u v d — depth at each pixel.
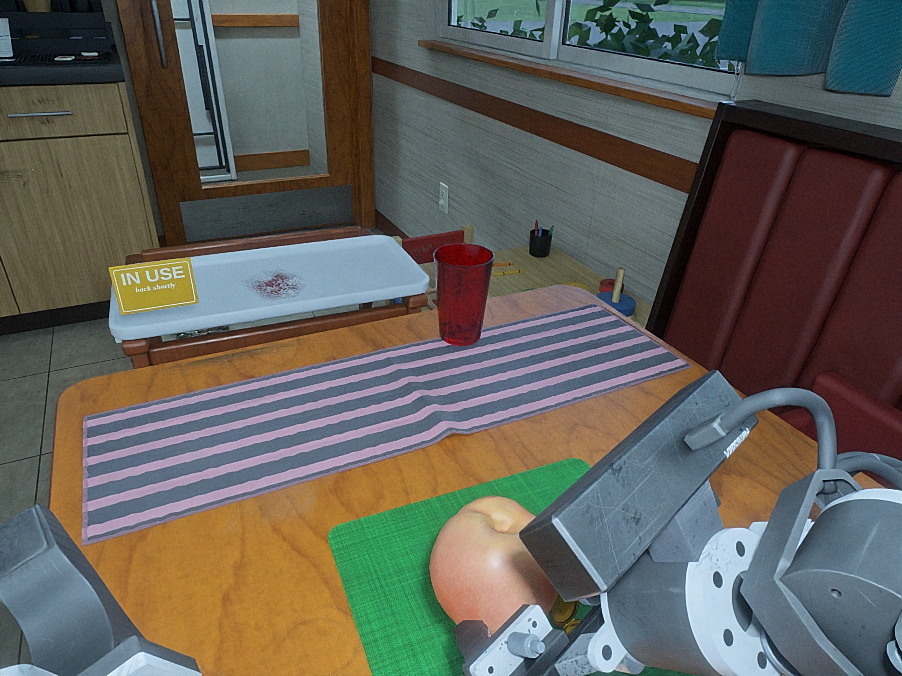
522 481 0.623
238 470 0.624
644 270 1.577
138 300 0.674
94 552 0.533
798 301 1.080
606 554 0.211
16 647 1.240
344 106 3.074
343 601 0.499
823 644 0.196
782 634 0.210
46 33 2.177
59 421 0.684
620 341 0.873
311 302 0.969
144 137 2.670
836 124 1.005
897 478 0.247
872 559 0.190
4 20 1.949
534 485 0.618
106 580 0.509
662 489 0.235
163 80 2.682
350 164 3.224
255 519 0.571
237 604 0.494
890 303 0.950
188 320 0.904
